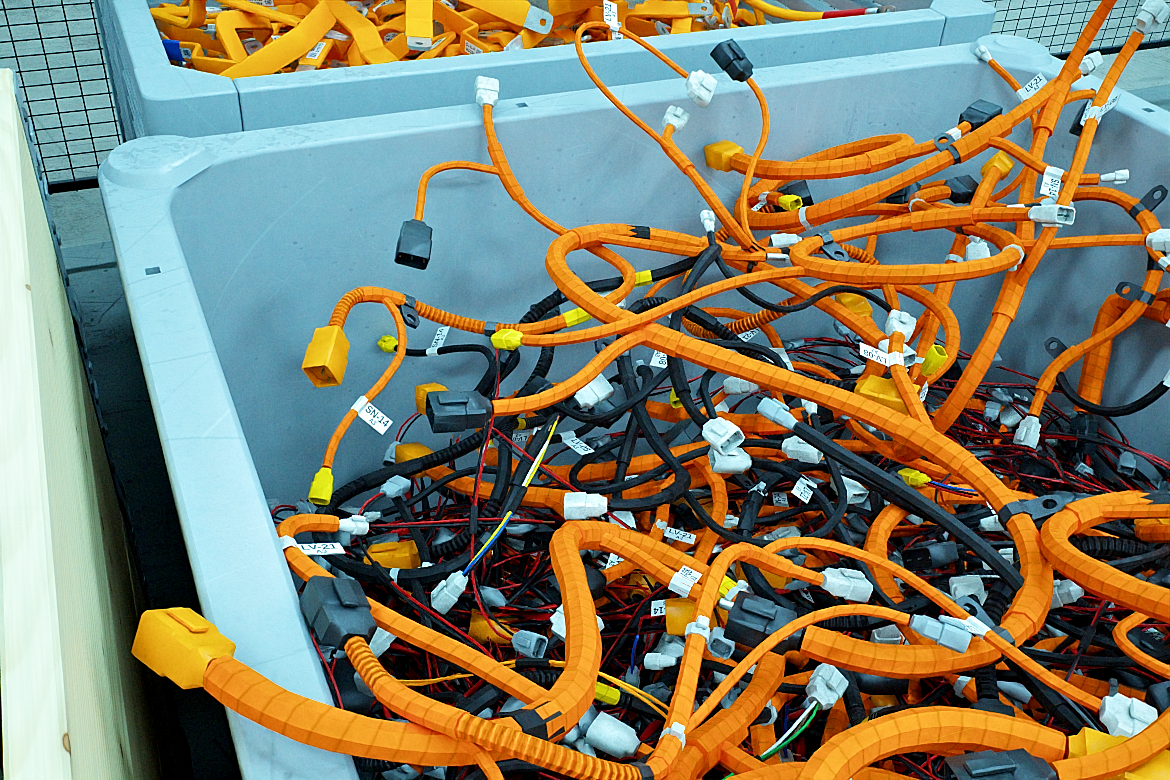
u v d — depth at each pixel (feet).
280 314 3.454
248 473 2.054
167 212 2.832
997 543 2.895
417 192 3.421
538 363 3.294
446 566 2.782
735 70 3.490
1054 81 3.352
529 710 1.644
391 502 4.066
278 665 1.708
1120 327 3.542
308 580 1.793
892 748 1.602
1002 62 4.028
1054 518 2.338
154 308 2.475
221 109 3.485
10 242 2.089
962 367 4.668
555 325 3.089
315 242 3.371
